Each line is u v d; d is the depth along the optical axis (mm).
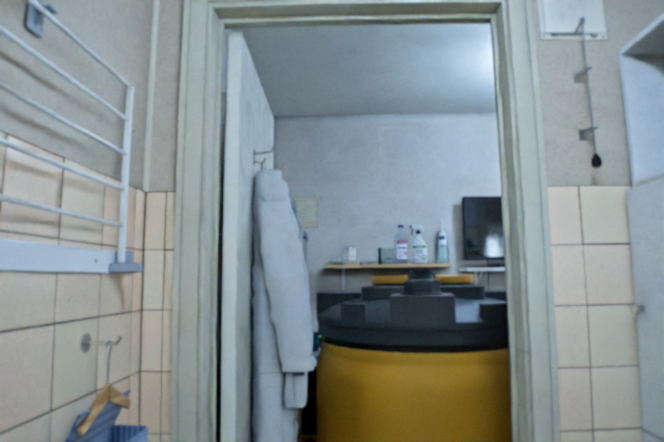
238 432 1293
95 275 954
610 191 1181
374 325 1698
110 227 1021
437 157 3261
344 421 1744
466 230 3068
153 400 1141
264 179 1565
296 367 1409
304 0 1265
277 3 1266
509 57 1231
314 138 3298
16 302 715
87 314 920
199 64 1236
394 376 1649
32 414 742
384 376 1664
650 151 1169
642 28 1240
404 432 1606
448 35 2215
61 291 836
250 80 1553
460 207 3214
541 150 1181
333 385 1812
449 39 2254
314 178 3262
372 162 3267
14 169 715
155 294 1174
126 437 972
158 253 1187
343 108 3192
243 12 1299
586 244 1166
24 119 747
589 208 1176
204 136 1223
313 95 2954
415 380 1622
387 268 3173
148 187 1215
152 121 1238
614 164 1195
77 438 821
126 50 1111
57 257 816
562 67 1231
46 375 784
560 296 1151
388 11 1304
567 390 1122
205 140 1221
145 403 1141
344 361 1796
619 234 1166
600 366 1127
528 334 1141
